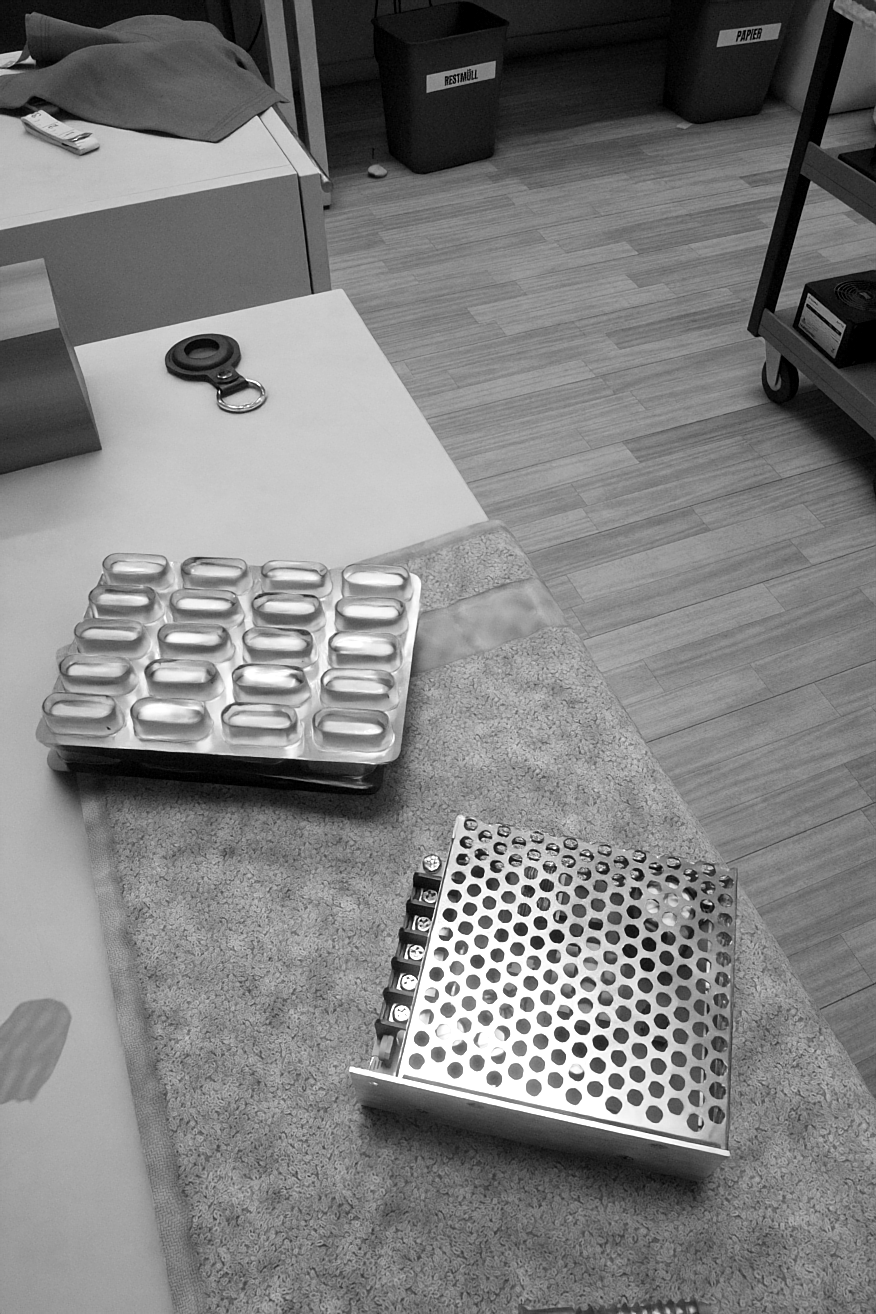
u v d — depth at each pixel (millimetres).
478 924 286
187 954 306
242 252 807
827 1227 254
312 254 834
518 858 310
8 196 756
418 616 372
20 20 1894
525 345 1918
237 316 559
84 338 809
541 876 283
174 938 309
